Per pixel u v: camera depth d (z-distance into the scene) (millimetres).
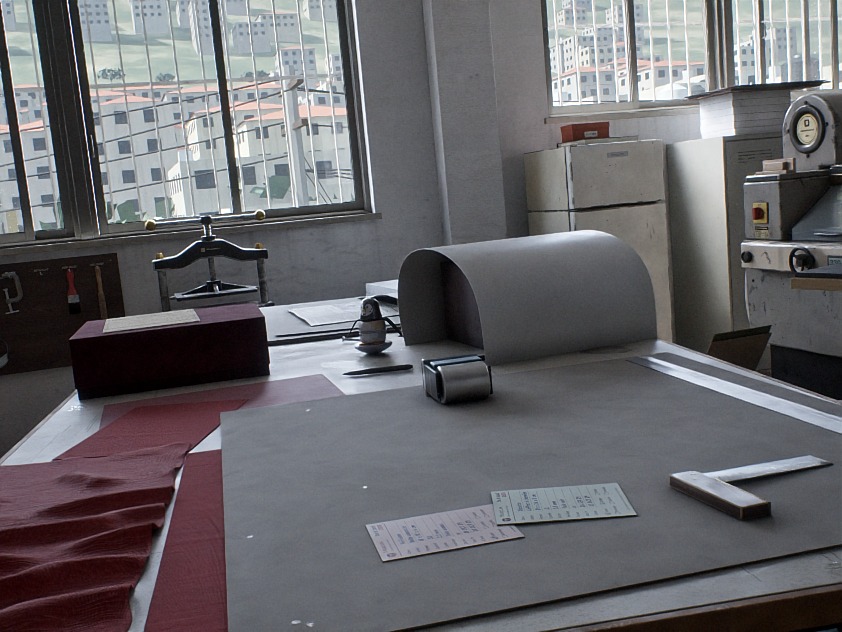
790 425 1220
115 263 4503
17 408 4452
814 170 3879
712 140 5035
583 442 1226
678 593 770
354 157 4974
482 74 4909
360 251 4933
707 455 1124
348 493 1100
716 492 951
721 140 4961
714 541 864
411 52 4913
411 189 4991
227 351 1909
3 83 4348
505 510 988
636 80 5448
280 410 1578
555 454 1183
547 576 820
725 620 737
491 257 1900
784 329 3849
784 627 747
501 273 1855
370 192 4971
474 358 1552
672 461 1113
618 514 950
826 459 1070
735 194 5014
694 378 1531
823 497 951
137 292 4579
